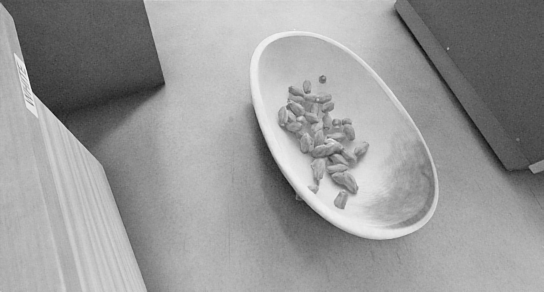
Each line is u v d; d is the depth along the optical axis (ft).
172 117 1.756
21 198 0.451
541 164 1.593
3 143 0.500
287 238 1.431
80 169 1.069
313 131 1.730
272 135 1.365
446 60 2.364
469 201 1.746
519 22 1.720
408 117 1.593
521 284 1.488
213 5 2.557
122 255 1.087
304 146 1.624
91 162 1.291
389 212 1.316
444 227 1.612
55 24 1.224
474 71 2.026
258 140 1.759
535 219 1.747
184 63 2.055
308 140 1.613
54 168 0.818
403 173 1.498
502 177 1.905
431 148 1.956
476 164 1.937
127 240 1.275
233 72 2.083
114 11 1.322
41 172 0.490
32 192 0.459
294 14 2.689
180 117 1.765
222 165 1.615
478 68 1.995
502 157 1.922
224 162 1.629
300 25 2.595
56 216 0.468
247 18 2.523
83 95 1.608
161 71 1.799
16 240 0.416
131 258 1.198
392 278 1.399
